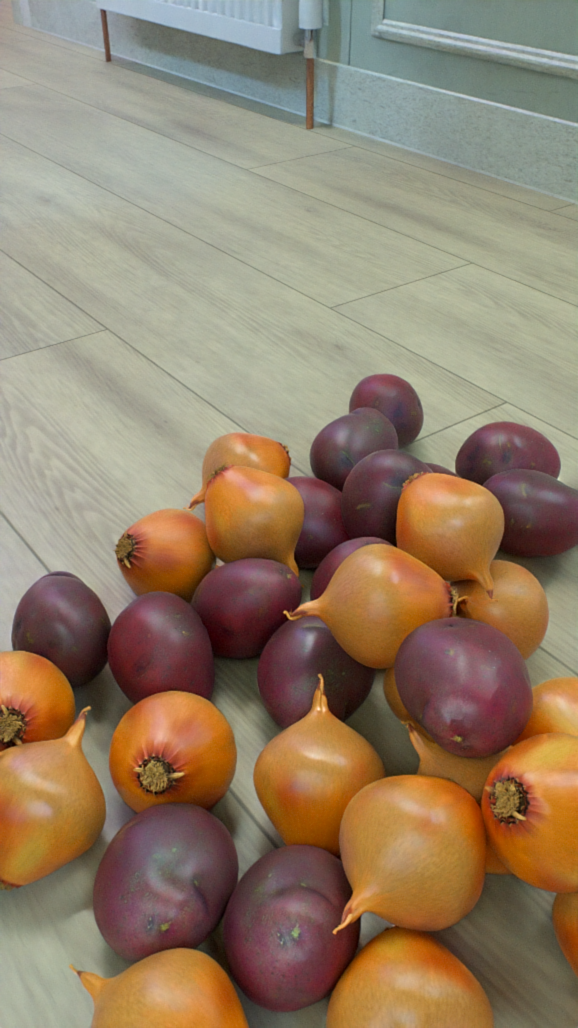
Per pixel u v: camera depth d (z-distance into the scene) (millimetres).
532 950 492
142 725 527
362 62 1748
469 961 487
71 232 1379
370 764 512
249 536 643
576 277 1230
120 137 1807
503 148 1549
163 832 473
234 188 1545
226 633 622
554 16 1390
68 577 635
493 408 953
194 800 523
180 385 996
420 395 975
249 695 638
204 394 979
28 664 568
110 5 2227
